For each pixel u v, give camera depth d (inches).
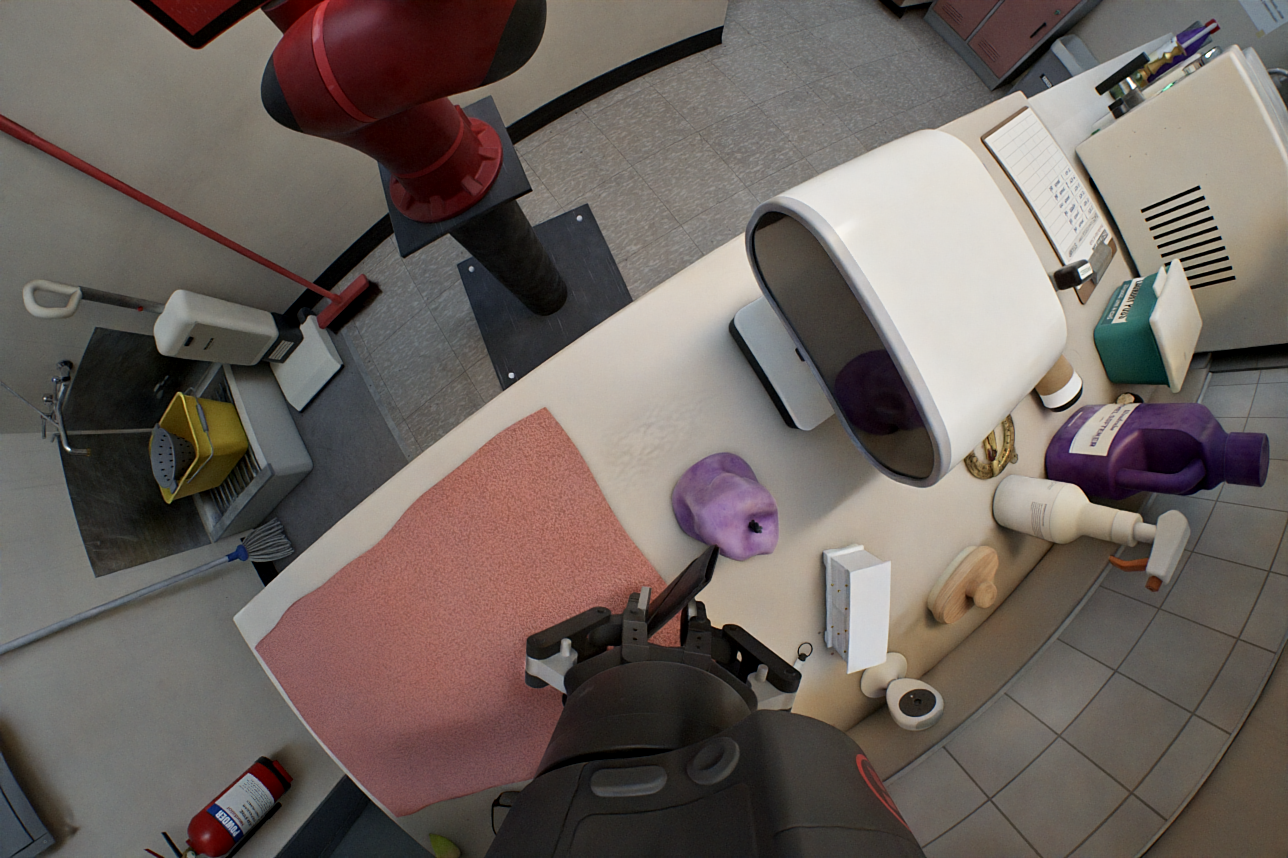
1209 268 8.80
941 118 49.20
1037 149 14.80
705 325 16.06
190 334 30.47
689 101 51.00
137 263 23.14
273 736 35.34
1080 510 10.58
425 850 25.68
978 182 6.54
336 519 53.89
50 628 14.07
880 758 13.17
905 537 15.85
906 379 6.82
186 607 34.78
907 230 6.66
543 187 51.99
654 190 51.45
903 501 15.83
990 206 6.54
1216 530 6.68
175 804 16.96
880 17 49.01
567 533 16.23
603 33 39.84
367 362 53.29
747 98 50.65
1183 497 9.30
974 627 15.72
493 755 16.54
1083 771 5.95
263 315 42.05
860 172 7.01
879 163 6.98
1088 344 15.15
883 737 14.16
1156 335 10.37
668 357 16.13
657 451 16.20
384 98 9.75
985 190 6.54
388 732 16.81
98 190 14.41
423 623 16.55
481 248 29.25
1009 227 6.53
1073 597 11.94
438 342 52.82
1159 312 10.04
